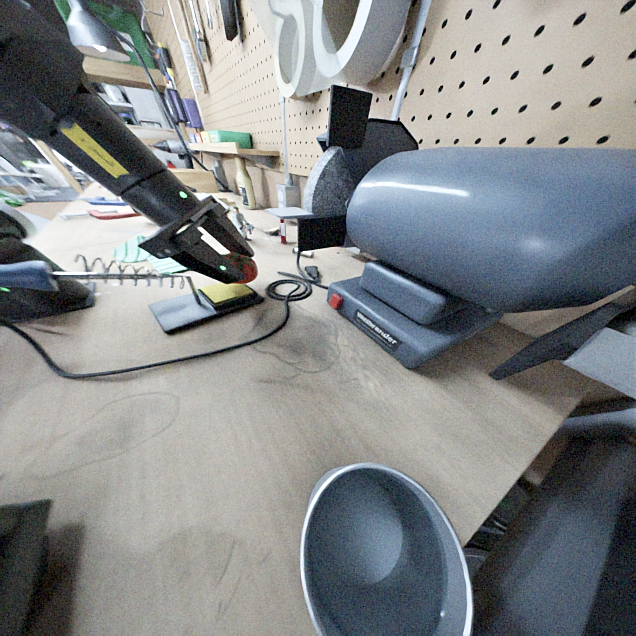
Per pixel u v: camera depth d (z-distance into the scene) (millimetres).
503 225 111
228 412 173
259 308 291
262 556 112
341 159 203
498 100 191
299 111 405
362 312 237
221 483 136
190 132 1182
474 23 183
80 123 133
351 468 96
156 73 1075
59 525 118
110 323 252
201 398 182
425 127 247
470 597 69
